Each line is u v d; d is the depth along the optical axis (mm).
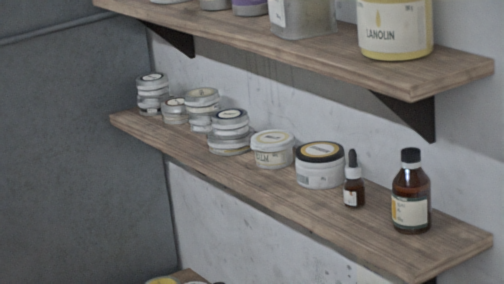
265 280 1912
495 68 1191
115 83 2009
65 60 1930
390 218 1363
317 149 1498
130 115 1930
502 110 1202
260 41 1371
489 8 1167
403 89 1122
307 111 1604
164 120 1866
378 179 1485
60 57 1922
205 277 2161
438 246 1265
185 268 2245
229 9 1591
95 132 2015
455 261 1248
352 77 1203
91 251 2089
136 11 1697
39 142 1948
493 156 1241
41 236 2009
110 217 2093
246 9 1516
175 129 1821
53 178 1988
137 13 1696
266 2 1520
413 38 1189
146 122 1878
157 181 2136
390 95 1147
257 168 1595
